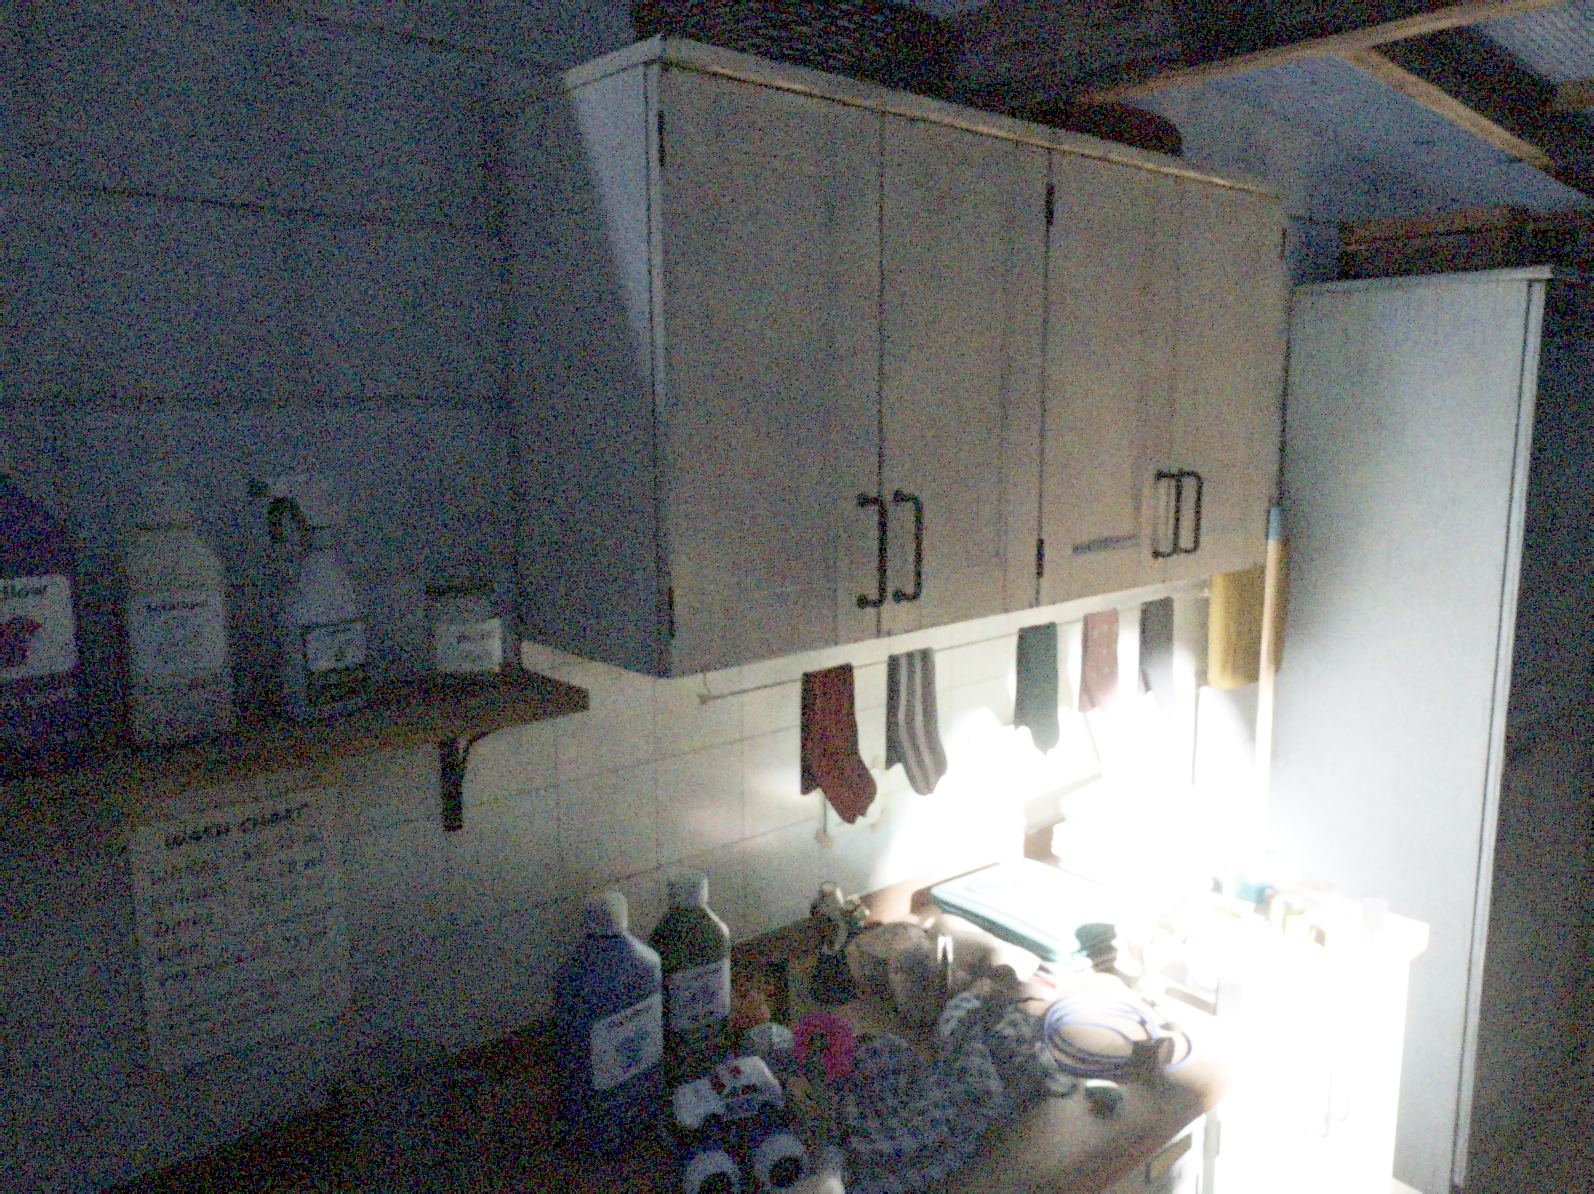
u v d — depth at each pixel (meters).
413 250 1.335
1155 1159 1.503
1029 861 2.085
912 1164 1.338
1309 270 2.716
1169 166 1.719
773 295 1.279
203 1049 1.266
